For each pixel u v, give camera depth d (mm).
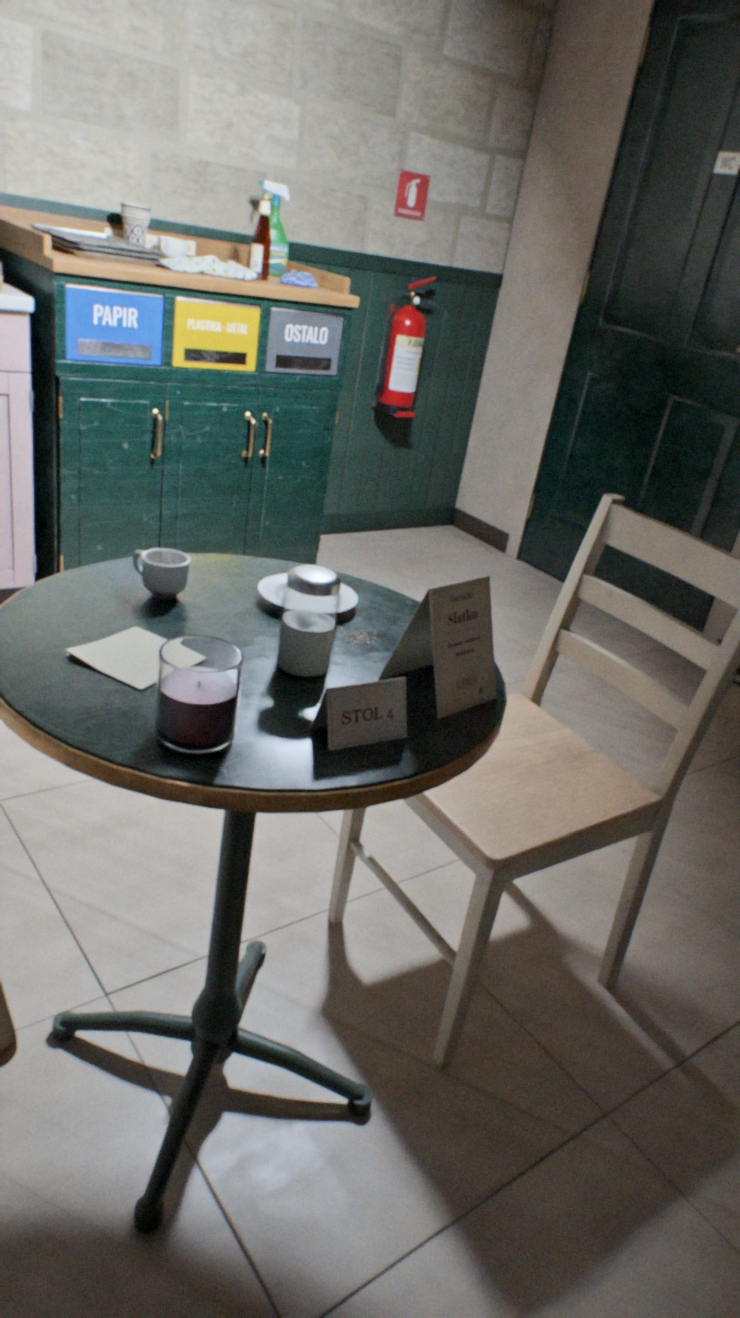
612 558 3593
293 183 3119
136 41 2662
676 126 3127
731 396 3101
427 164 3393
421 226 3493
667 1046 1629
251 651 1084
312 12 2920
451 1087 1473
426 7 3134
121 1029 1405
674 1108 1513
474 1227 1277
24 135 2598
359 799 867
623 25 3229
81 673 970
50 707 900
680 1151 1443
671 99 3128
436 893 1892
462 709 1038
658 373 3310
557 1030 1618
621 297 3390
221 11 2761
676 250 3189
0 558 2590
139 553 1178
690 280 3161
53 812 1925
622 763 2517
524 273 3735
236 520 2974
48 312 2405
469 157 3489
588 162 3418
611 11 3258
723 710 2938
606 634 3370
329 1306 1159
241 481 2920
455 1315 1173
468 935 1380
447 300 3716
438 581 3587
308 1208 1263
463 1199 1311
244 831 1206
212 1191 1264
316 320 2831
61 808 1941
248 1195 1265
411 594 3409
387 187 3337
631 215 3316
